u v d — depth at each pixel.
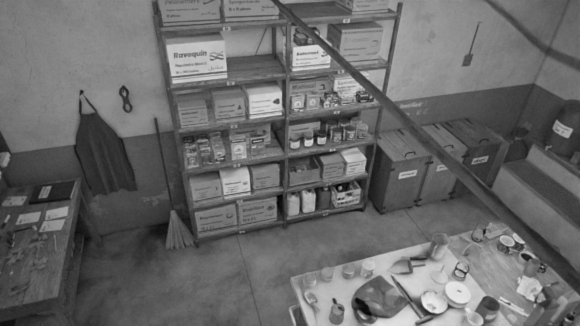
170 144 3.319
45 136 2.936
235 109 2.877
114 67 2.801
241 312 3.050
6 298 2.214
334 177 3.633
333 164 3.529
